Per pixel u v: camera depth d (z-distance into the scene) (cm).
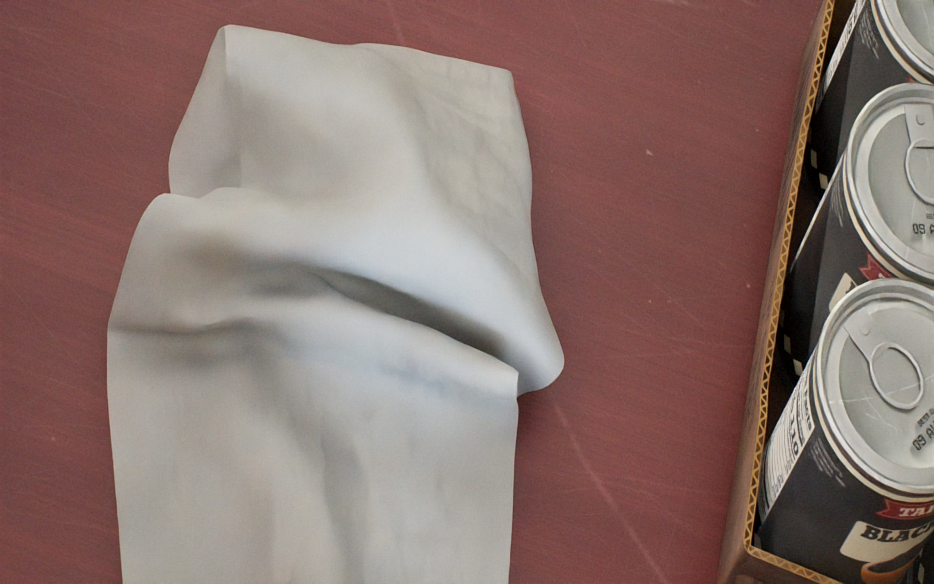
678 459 98.8
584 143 104.2
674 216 103.5
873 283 89.9
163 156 100.3
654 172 104.2
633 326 100.9
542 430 98.3
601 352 100.2
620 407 99.3
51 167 99.2
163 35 102.7
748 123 106.1
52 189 98.8
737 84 106.8
